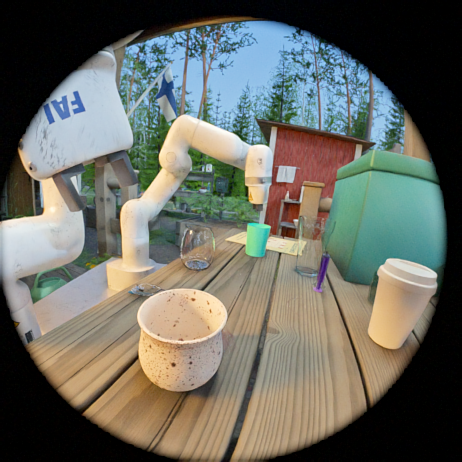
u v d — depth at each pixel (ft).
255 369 3.444
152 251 9.055
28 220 0.734
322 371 0.727
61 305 1.579
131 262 1.919
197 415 0.537
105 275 2.231
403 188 1.332
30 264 0.708
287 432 0.492
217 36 41.445
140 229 1.868
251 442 0.463
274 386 0.658
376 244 1.486
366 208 1.461
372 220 1.462
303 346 0.866
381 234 1.458
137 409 0.526
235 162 1.982
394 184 1.352
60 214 0.834
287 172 11.210
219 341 0.628
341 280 1.644
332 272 1.814
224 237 2.753
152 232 12.209
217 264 1.752
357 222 1.541
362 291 1.458
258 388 0.648
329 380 0.683
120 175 0.463
